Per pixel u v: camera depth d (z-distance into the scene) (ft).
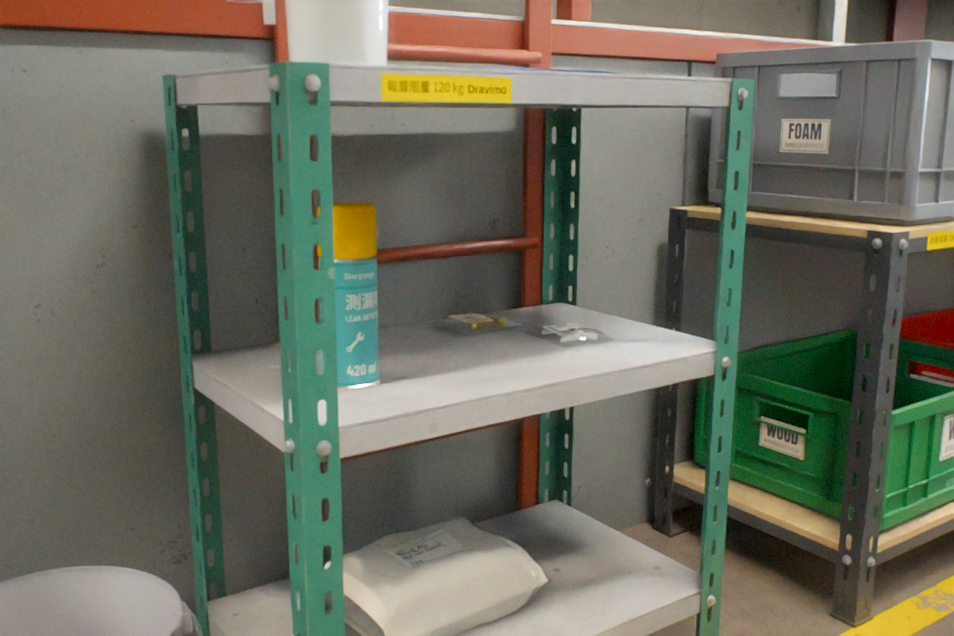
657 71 5.217
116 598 3.473
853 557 4.572
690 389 5.845
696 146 5.499
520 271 4.905
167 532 4.038
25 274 3.535
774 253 6.090
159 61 3.680
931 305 7.328
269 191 4.036
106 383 3.779
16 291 3.527
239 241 3.998
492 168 4.688
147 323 3.833
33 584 3.407
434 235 4.559
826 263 6.435
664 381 3.804
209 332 3.875
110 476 3.854
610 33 4.924
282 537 4.367
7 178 3.443
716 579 4.218
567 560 4.464
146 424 3.903
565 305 4.865
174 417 3.967
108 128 3.615
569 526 4.836
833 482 4.881
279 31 3.837
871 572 4.611
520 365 3.690
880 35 10.775
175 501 4.035
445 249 4.477
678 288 5.322
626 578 4.291
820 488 4.969
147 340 3.845
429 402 3.209
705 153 5.554
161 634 3.396
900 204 4.400
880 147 4.463
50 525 3.749
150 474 3.950
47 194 3.530
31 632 3.421
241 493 4.207
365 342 3.329
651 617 4.019
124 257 3.734
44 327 3.607
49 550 3.763
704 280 5.744
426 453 4.760
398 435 3.101
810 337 6.167
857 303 6.735
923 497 4.949
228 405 3.437
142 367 3.852
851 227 4.389
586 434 5.391
